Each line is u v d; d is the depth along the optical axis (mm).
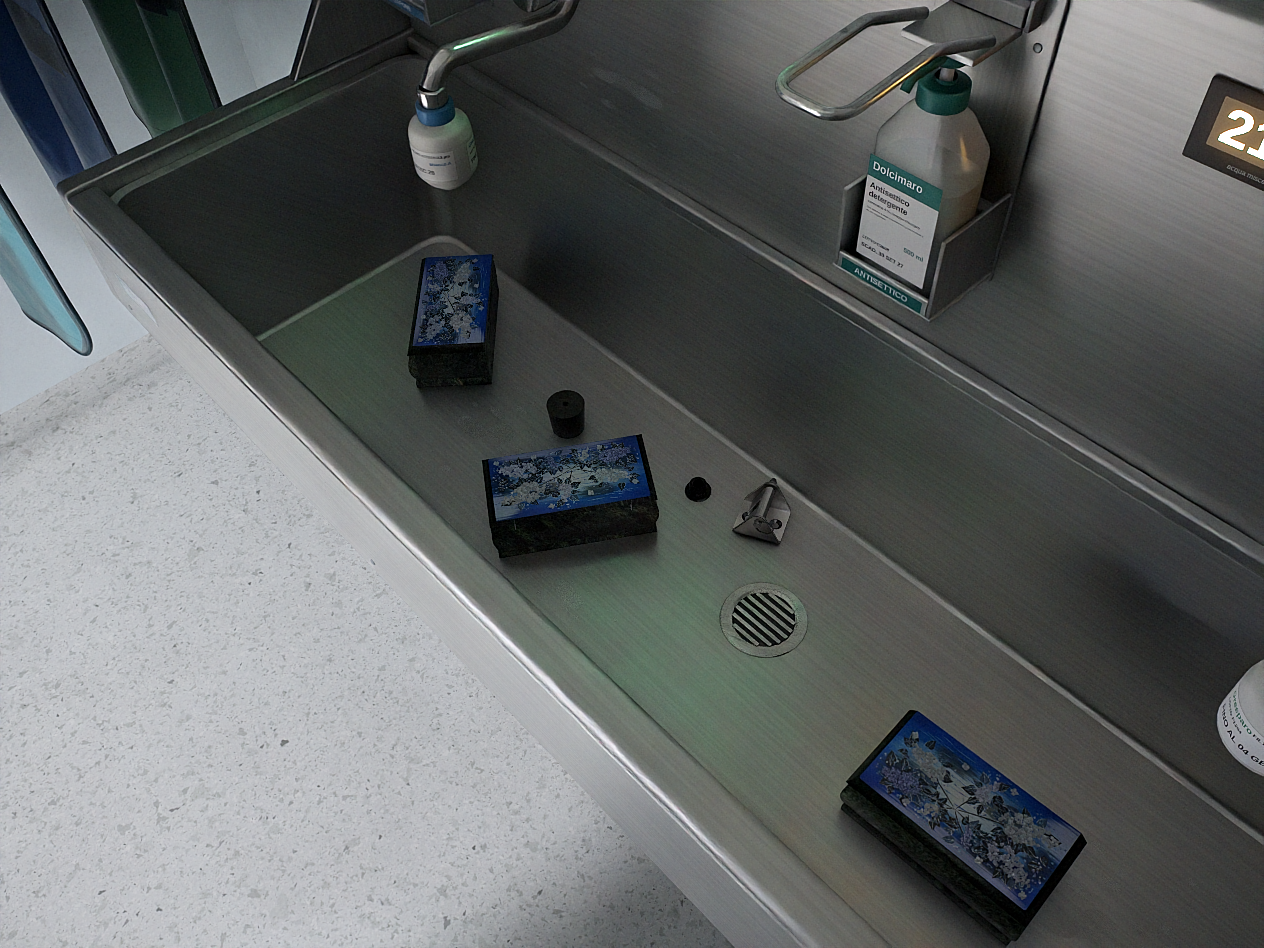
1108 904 924
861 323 1017
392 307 1446
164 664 1885
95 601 1974
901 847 934
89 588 1993
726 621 1116
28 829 1705
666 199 1141
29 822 1712
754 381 1183
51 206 1982
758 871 690
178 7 1360
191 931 1595
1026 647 1065
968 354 957
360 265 1474
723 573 1156
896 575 1144
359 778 1736
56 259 2045
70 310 1451
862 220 846
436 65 928
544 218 1337
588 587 1152
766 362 1152
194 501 2113
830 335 1059
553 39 1159
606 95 1144
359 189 1416
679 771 735
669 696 1067
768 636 1104
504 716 1794
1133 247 770
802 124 950
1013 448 955
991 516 1015
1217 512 847
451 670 1853
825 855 962
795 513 1202
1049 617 1022
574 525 1158
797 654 1090
